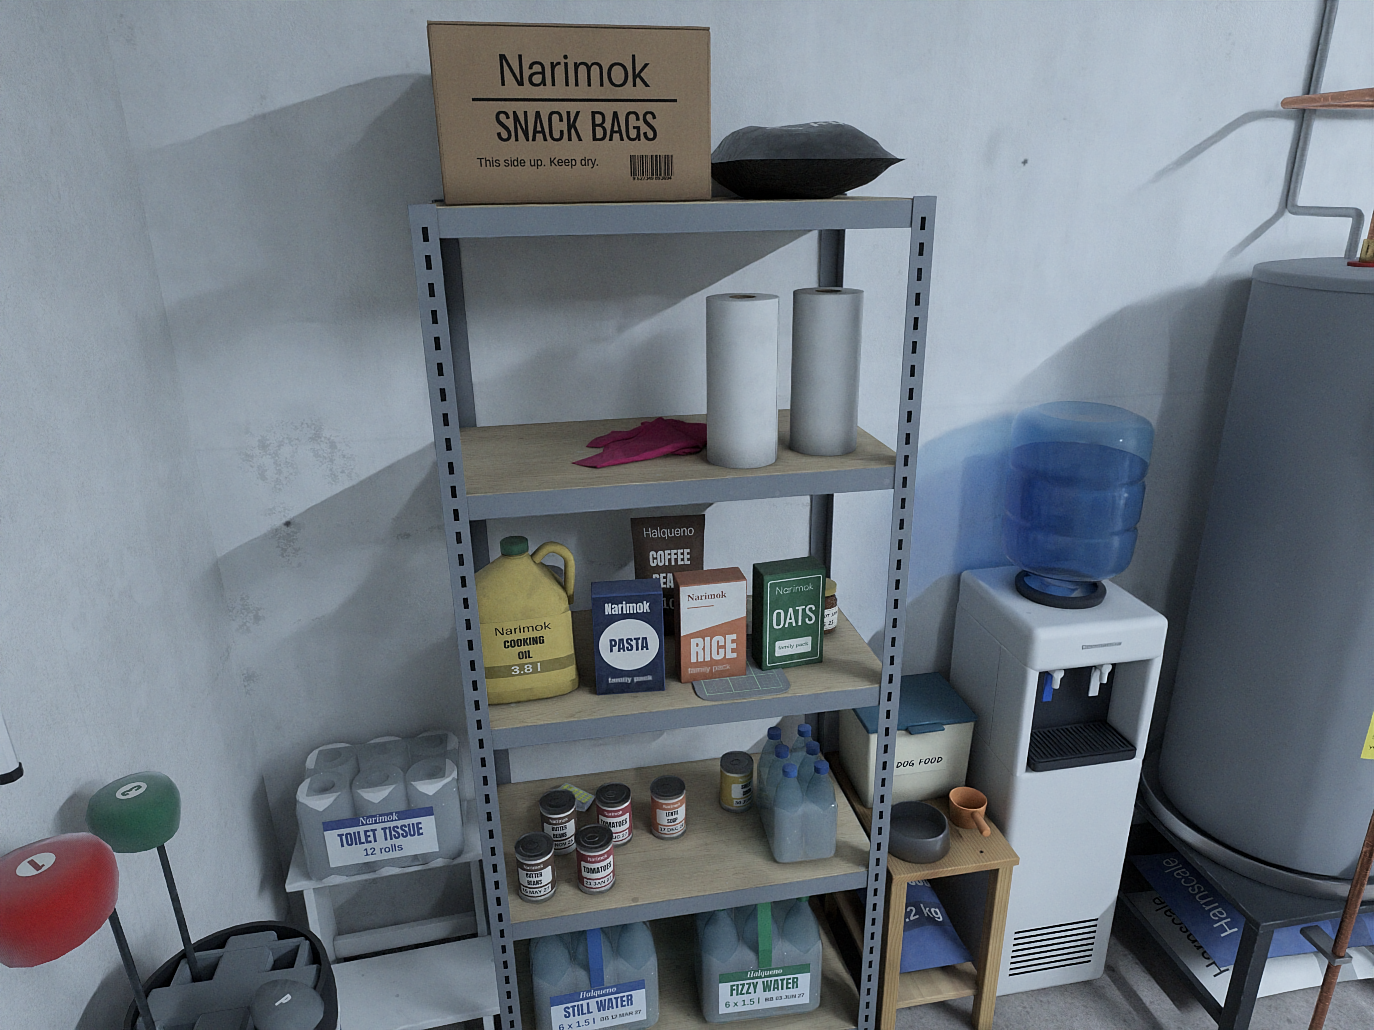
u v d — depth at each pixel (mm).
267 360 1701
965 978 2059
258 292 1659
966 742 2014
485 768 1574
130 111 1529
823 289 1564
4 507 1100
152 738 1455
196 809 1609
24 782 1098
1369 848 1674
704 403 1886
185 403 1700
